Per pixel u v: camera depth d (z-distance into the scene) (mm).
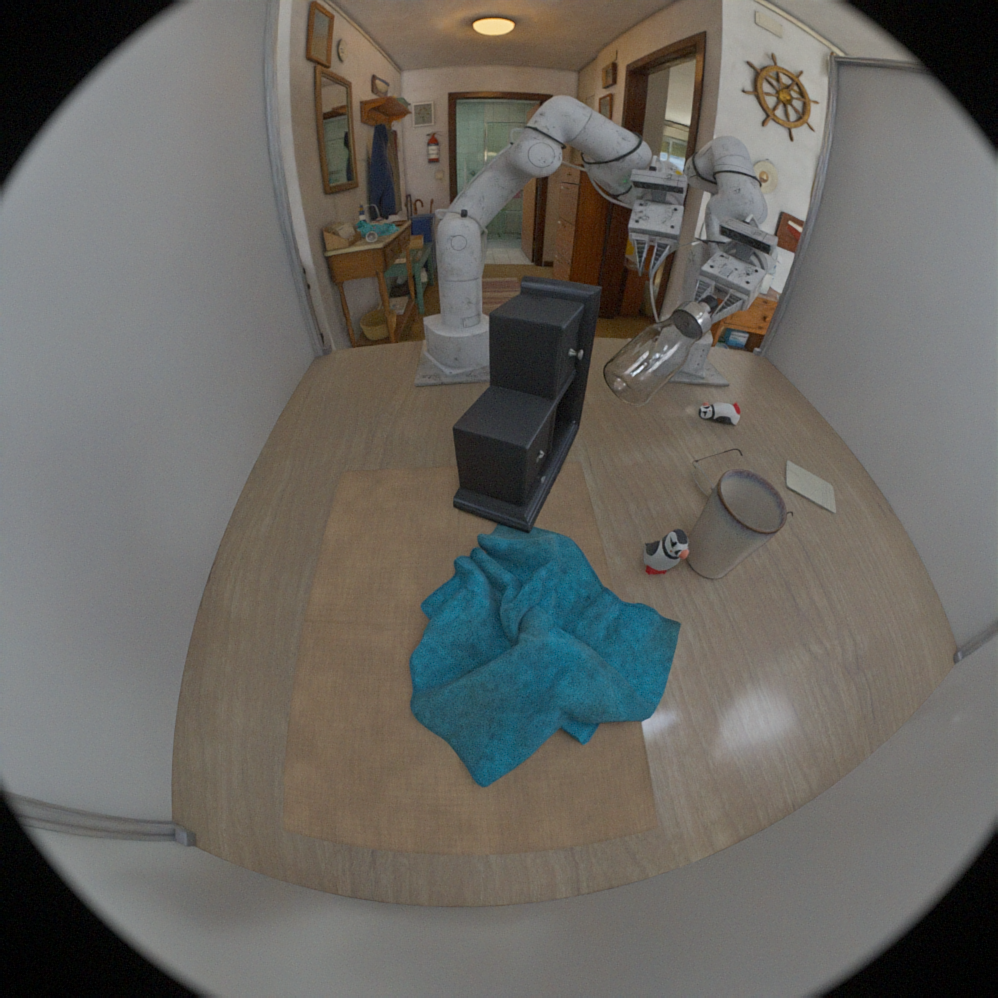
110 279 167
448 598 370
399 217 2840
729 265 411
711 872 156
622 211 2034
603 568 404
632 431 577
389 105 1516
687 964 51
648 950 76
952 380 290
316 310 1498
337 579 382
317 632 338
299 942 69
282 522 435
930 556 371
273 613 350
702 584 393
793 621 353
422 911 157
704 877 152
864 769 189
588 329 434
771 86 573
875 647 309
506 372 418
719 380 702
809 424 638
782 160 877
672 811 230
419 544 419
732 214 423
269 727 266
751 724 278
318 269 1394
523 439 367
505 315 366
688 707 299
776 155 866
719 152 380
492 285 3192
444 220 509
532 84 2100
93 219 106
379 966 67
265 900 108
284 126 778
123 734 155
